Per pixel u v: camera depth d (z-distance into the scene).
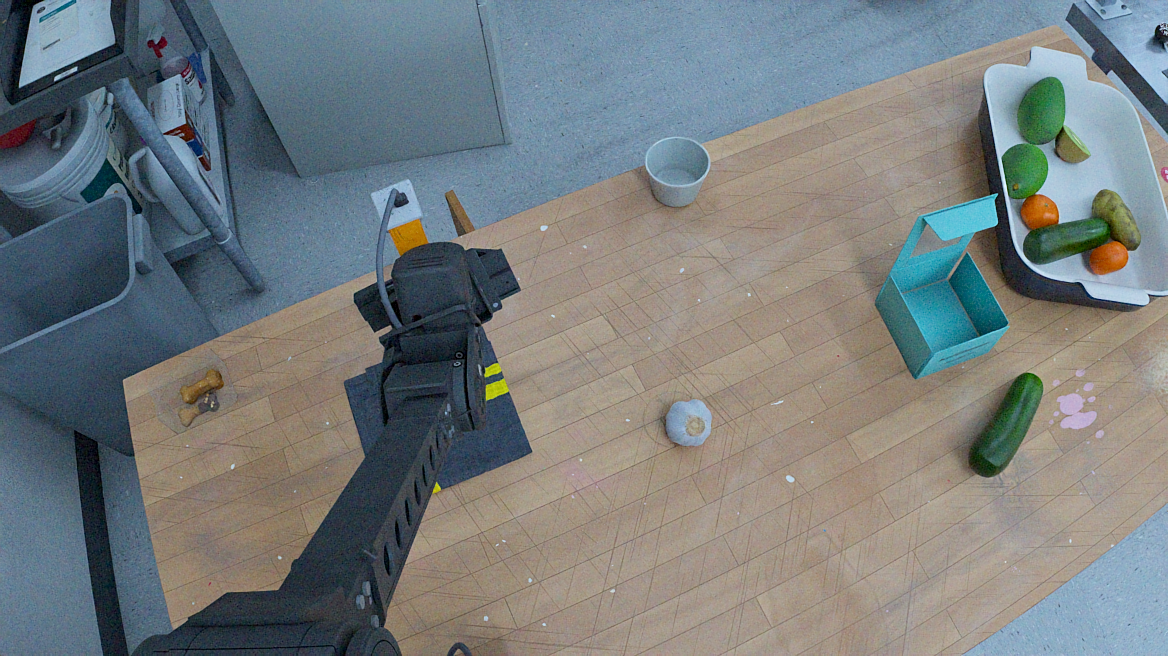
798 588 0.764
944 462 0.817
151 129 1.462
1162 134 2.222
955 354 0.832
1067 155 0.977
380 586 0.319
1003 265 0.909
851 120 1.049
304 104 1.970
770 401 0.861
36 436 1.567
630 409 0.863
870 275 0.931
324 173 2.219
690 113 2.276
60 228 1.417
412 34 1.836
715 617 0.755
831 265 0.940
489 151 2.234
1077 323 0.889
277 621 0.235
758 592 0.764
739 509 0.806
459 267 0.618
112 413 1.616
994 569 0.758
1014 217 0.956
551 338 0.907
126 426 1.688
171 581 0.782
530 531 0.803
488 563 0.789
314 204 2.174
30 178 1.482
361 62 1.884
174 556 0.796
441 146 2.207
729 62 2.373
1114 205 0.895
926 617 0.741
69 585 1.480
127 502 1.771
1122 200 0.906
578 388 0.877
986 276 0.925
